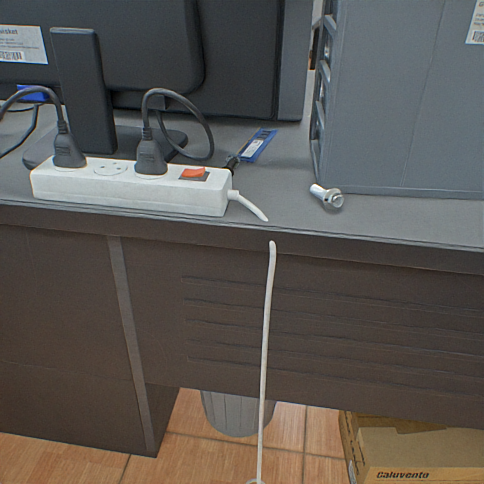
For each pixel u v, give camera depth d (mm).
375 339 685
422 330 657
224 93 528
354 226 463
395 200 513
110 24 484
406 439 893
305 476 997
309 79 962
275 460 1026
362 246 451
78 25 490
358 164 500
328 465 1019
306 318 679
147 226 478
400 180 509
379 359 708
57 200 491
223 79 518
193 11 468
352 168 503
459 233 457
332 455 1039
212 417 1056
